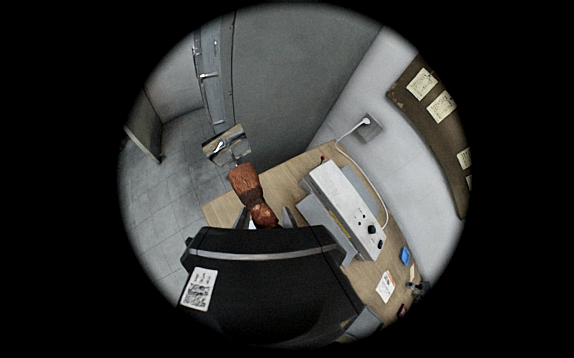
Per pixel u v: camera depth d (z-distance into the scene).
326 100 0.365
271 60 0.144
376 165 0.422
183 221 0.684
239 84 0.155
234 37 0.076
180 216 0.690
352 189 0.295
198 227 0.720
